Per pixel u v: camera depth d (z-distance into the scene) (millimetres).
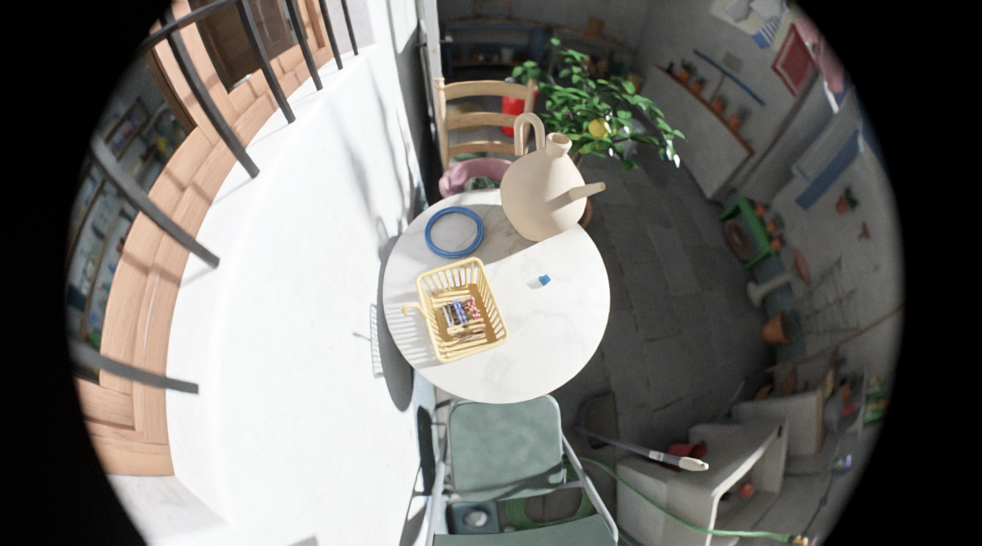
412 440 666
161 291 102
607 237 1520
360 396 407
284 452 172
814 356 633
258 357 177
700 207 1741
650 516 593
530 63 670
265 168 198
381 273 617
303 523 142
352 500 264
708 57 1075
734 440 550
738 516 312
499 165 952
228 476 83
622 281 1397
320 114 277
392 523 357
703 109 1419
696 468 298
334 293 369
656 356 1215
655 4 1188
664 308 1333
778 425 384
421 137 1259
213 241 159
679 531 391
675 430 1031
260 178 191
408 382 747
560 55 2466
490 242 610
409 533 416
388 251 686
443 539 350
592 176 1751
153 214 54
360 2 284
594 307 550
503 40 2369
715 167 1570
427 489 691
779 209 1022
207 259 128
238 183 195
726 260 1517
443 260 588
